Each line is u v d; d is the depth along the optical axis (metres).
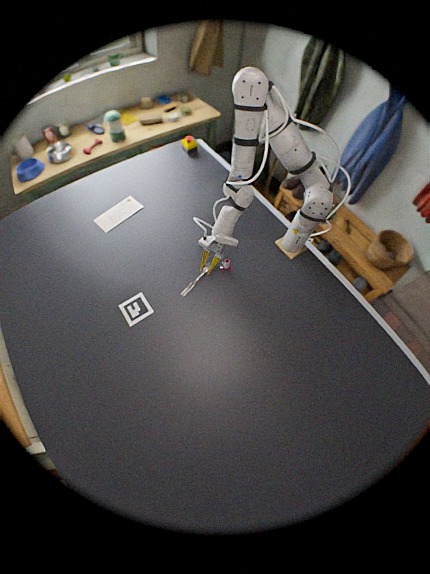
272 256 1.003
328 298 0.928
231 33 1.510
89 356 0.769
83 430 0.662
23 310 0.821
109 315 0.840
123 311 0.851
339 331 0.867
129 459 0.637
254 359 0.803
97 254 0.954
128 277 0.915
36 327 0.797
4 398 0.677
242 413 0.722
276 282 0.946
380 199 1.488
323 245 1.836
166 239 1.009
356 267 1.577
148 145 1.520
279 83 1.623
